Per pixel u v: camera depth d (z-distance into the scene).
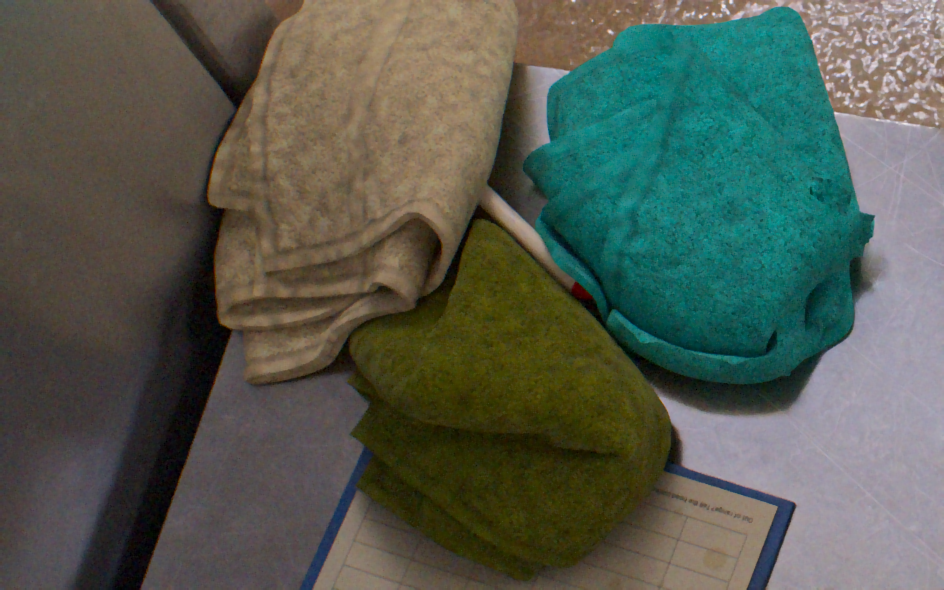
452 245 1.114
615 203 1.137
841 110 2.218
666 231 1.128
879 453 1.134
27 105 1.010
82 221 1.072
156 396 1.173
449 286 1.132
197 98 1.166
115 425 1.135
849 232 1.139
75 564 1.117
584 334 1.109
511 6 1.241
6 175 1.002
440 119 1.146
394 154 1.142
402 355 1.096
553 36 2.278
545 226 1.166
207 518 1.147
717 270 1.123
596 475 1.081
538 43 2.276
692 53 1.163
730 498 1.125
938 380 1.148
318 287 1.173
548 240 1.144
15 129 1.003
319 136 1.174
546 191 1.176
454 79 1.168
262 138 1.183
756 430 1.144
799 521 1.123
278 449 1.160
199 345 1.212
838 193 1.137
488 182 1.216
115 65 1.080
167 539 1.144
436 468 1.105
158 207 1.143
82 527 1.118
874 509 1.122
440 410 1.068
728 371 1.122
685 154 1.144
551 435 1.089
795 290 1.124
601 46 2.269
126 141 1.101
